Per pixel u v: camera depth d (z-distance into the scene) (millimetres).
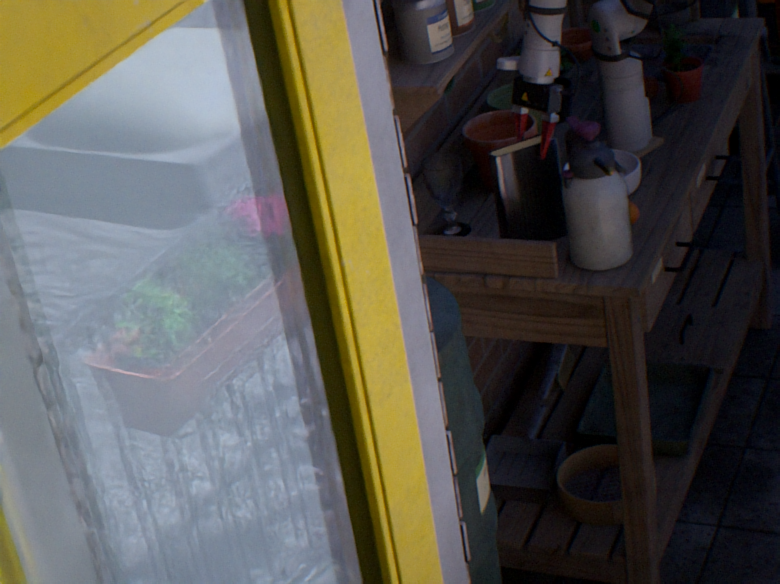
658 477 3251
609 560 3092
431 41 2841
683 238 3022
